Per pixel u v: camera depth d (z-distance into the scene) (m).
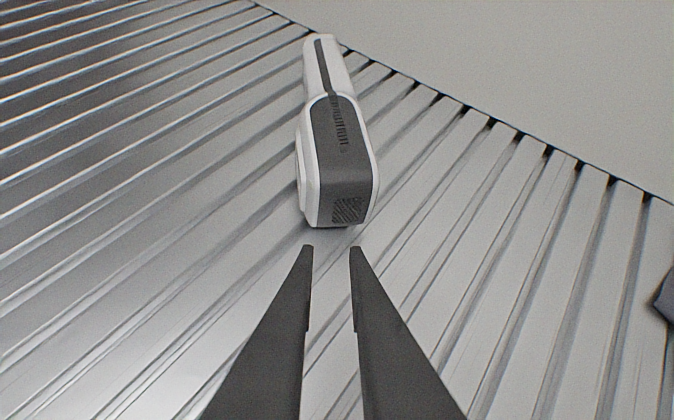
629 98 0.323
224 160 0.329
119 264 0.250
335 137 0.261
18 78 0.366
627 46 0.302
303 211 0.296
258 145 0.339
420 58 0.419
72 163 0.300
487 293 0.269
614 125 0.343
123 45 0.416
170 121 0.345
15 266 0.240
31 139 0.313
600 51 0.315
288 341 0.107
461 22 0.369
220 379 0.223
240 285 0.258
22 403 0.194
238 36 0.457
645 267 0.301
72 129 0.324
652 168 0.345
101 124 0.332
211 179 0.306
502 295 0.269
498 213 0.320
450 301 0.261
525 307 0.271
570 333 0.261
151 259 0.268
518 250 0.297
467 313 0.265
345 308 0.261
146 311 0.239
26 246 0.254
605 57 0.315
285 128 0.358
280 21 0.495
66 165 0.298
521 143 0.387
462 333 0.247
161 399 0.203
